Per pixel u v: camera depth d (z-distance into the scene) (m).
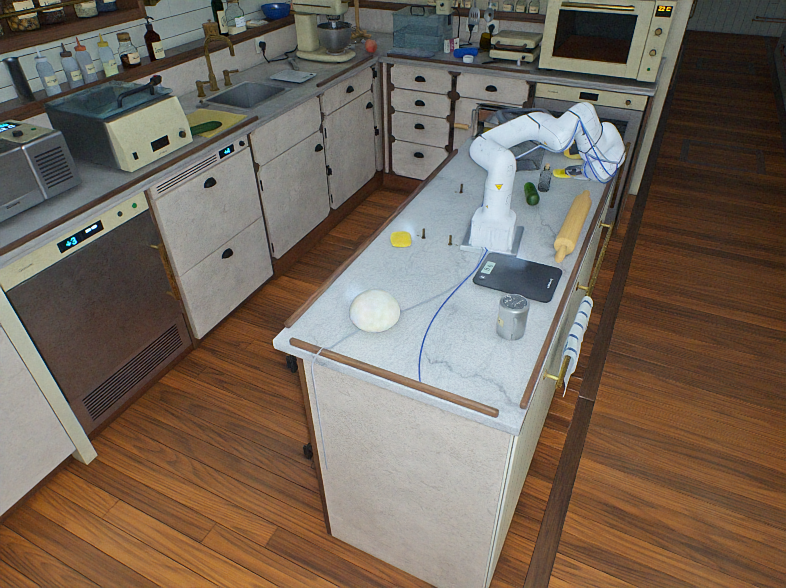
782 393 2.385
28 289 1.788
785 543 1.858
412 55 3.337
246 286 2.847
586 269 1.989
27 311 1.805
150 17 2.586
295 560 1.830
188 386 2.457
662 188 3.921
